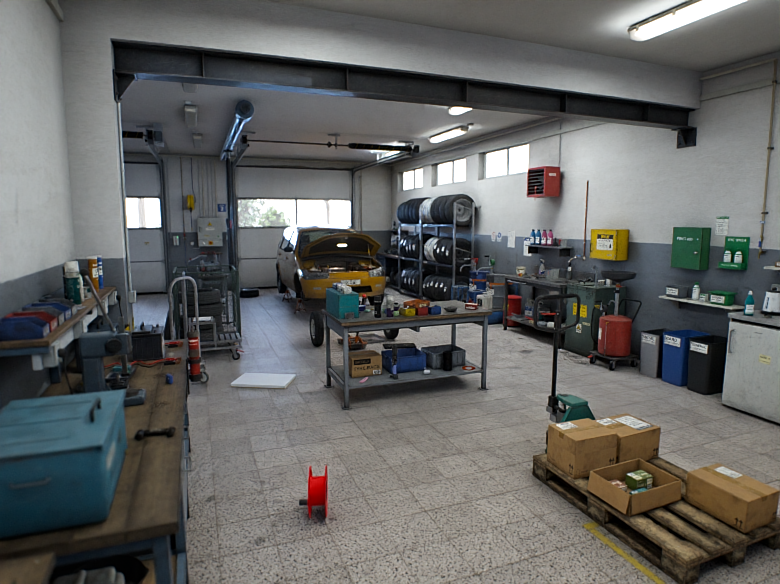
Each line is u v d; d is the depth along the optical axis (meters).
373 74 4.172
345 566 2.544
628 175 6.375
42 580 1.176
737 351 4.554
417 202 11.017
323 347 7.023
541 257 8.096
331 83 4.055
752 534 2.556
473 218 9.693
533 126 8.109
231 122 8.193
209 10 3.531
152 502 1.552
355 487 3.315
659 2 3.640
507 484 3.349
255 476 3.453
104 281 3.506
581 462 3.126
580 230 7.237
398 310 4.979
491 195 9.370
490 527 2.873
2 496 1.324
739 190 5.054
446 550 2.670
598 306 6.156
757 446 3.872
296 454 3.787
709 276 5.413
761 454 3.736
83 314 2.497
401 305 5.486
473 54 4.326
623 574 2.469
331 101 6.788
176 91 6.201
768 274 4.830
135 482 1.673
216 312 7.317
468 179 10.123
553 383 3.811
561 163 7.538
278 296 11.797
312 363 6.230
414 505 3.103
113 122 3.403
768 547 2.650
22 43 2.477
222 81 3.717
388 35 4.030
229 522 2.915
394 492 3.254
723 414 4.534
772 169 4.741
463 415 4.556
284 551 2.659
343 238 8.999
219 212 12.521
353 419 4.465
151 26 3.411
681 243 5.549
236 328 7.879
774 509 2.628
